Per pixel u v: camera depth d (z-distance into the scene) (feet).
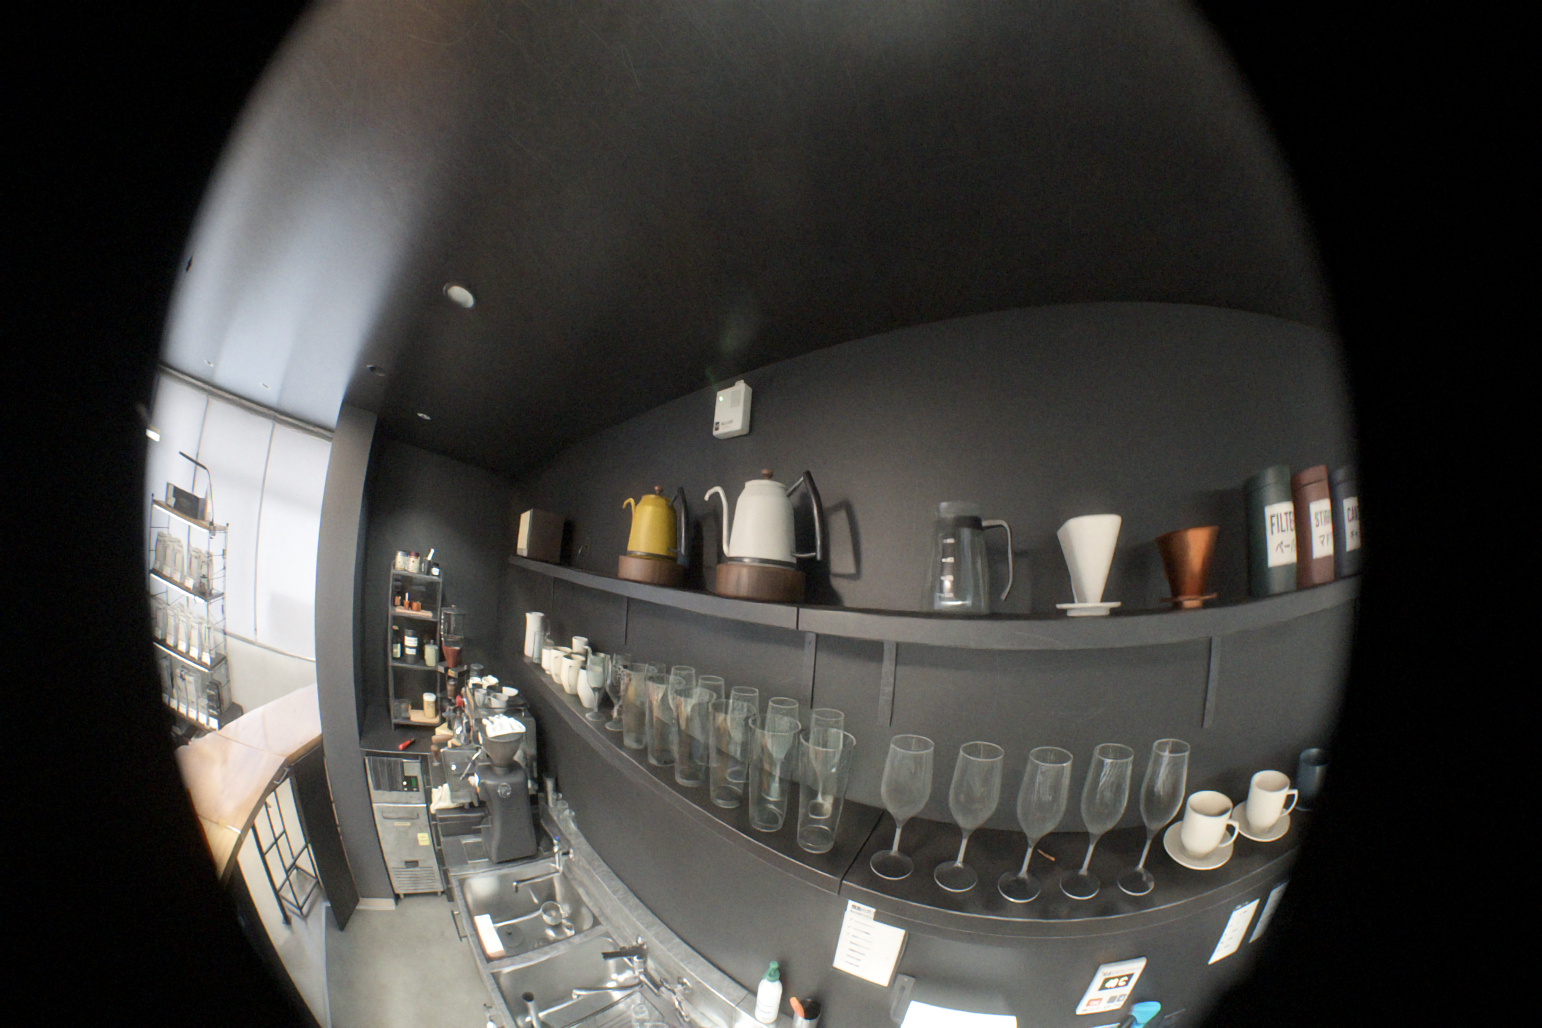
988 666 1.539
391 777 2.982
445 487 5.890
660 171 1.260
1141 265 0.875
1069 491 1.382
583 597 4.069
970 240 1.344
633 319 2.311
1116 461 1.204
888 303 1.936
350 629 3.034
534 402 3.586
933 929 0.880
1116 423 1.211
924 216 1.313
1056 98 0.529
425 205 1.040
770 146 1.140
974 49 0.546
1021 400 1.599
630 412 3.809
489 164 1.005
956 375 1.863
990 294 1.620
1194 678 0.699
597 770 3.480
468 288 1.763
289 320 1.031
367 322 1.688
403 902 2.394
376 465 4.209
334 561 2.868
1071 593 1.312
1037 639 0.929
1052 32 0.320
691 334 2.471
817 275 1.833
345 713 2.664
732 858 2.249
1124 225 0.776
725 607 1.779
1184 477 0.888
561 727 4.142
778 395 2.673
